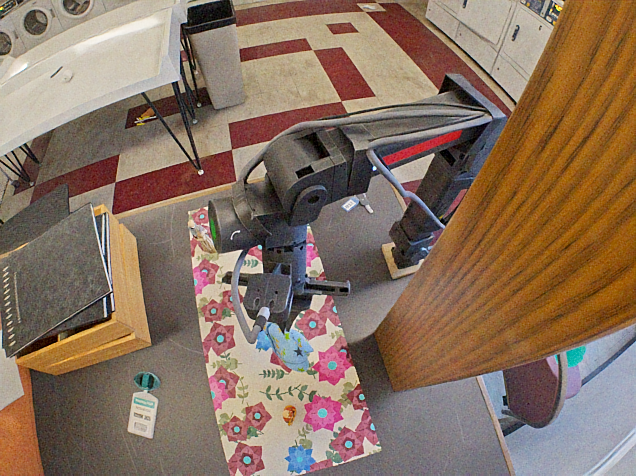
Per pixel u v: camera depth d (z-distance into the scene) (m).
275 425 0.560
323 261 0.739
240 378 0.604
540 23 1.872
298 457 0.529
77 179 2.040
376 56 2.820
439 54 2.915
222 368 0.612
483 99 0.315
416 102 0.335
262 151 0.334
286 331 0.445
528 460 0.809
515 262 0.189
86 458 0.482
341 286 0.407
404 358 0.477
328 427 0.560
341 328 0.661
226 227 0.315
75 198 1.949
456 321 0.287
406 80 2.620
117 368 0.595
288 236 0.364
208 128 2.270
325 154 0.323
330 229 0.781
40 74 1.418
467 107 0.305
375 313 0.679
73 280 0.495
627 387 0.858
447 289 0.294
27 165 2.149
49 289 0.482
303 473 0.513
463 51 2.997
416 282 0.367
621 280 0.109
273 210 0.329
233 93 2.297
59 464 0.459
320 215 0.801
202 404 0.573
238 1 3.518
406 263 0.692
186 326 0.654
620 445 0.512
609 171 0.106
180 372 0.603
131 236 0.732
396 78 2.629
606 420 0.729
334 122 0.306
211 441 0.537
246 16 3.340
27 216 1.406
